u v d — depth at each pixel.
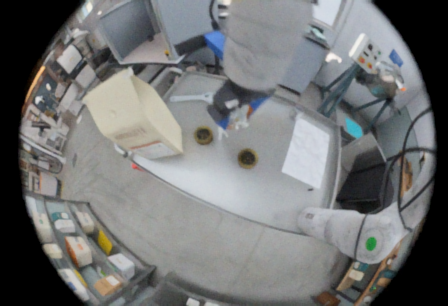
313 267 0.864
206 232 1.073
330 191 0.361
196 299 0.608
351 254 0.101
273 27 0.054
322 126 0.445
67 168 1.229
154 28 0.922
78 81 1.214
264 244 1.024
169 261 0.947
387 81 0.371
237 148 0.417
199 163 0.403
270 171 0.393
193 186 0.381
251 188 0.378
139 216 1.096
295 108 0.413
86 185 1.162
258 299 0.761
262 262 0.955
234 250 1.012
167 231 1.063
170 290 0.630
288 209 0.355
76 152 1.339
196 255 0.989
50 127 0.860
